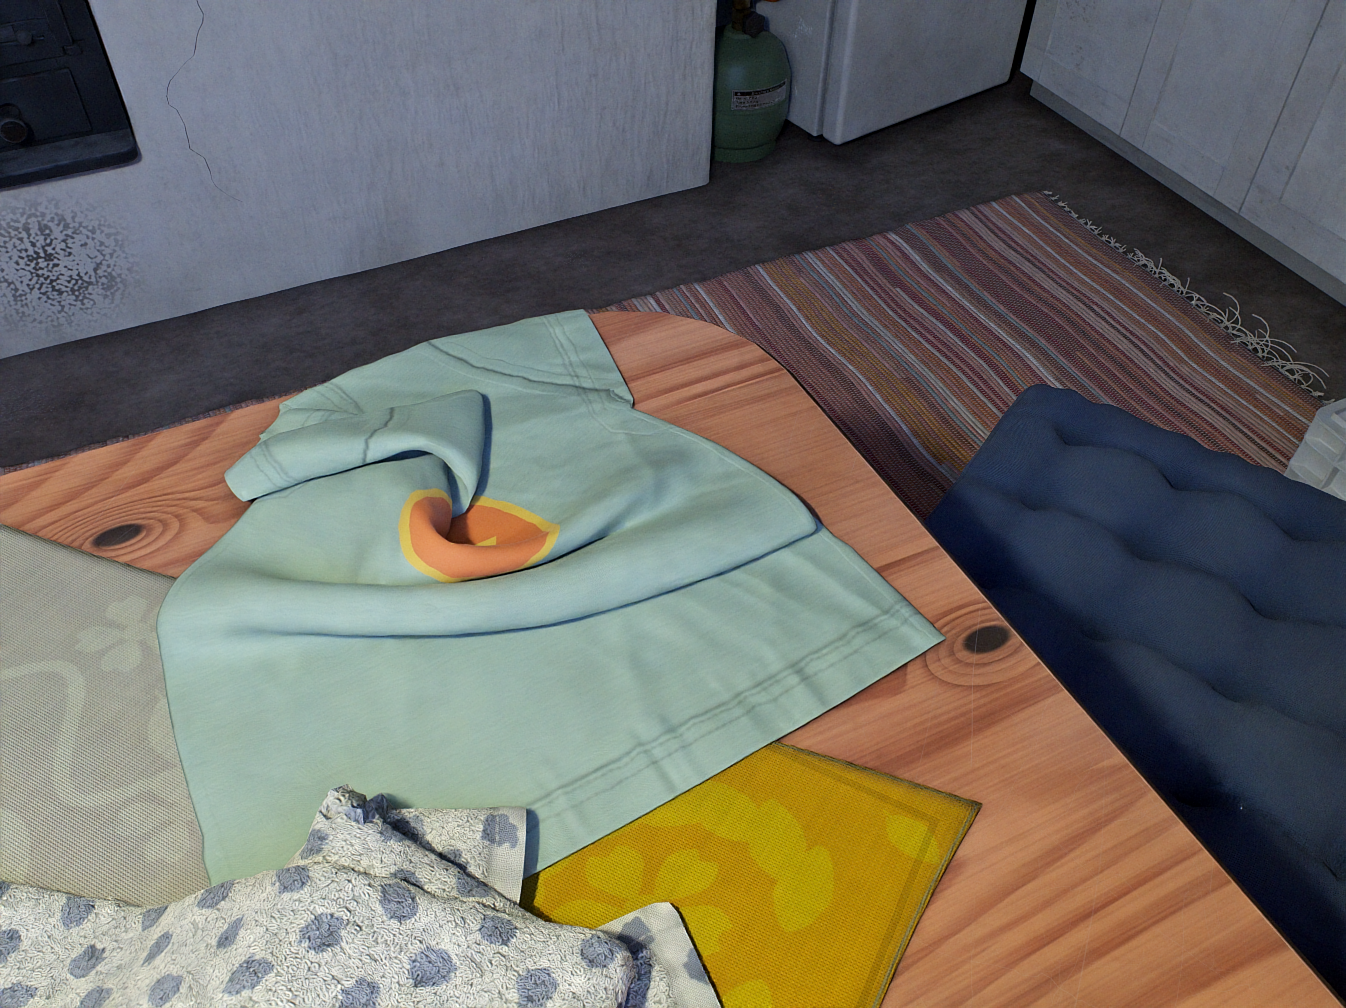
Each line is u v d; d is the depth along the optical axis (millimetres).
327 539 457
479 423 499
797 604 447
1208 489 869
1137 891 369
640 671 423
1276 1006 344
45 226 1628
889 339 1789
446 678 418
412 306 1837
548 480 492
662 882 368
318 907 311
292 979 295
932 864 373
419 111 1770
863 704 417
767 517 464
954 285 1893
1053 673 433
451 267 1914
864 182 2128
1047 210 2061
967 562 812
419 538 424
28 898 353
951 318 1830
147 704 411
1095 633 782
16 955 339
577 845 374
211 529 472
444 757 395
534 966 317
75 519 475
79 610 440
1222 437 1642
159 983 310
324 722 404
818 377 1721
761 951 352
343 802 343
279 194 1750
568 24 1780
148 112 1588
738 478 490
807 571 459
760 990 344
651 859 373
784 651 431
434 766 393
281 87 1646
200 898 333
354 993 299
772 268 1919
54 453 1586
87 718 407
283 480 471
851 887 367
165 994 305
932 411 1671
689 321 577
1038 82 2289
